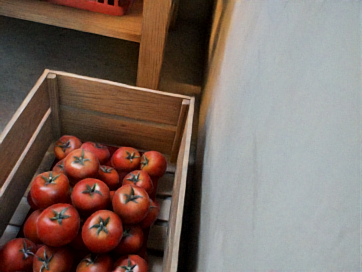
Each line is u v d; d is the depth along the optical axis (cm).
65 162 65.5
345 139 17.1
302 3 27.5
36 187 59.6
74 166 64.4
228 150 46.8
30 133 68.0
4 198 61.7
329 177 18.0
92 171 65.1
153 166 75.0
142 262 58.5
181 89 109.4
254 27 44.7
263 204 27.9
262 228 27.0
